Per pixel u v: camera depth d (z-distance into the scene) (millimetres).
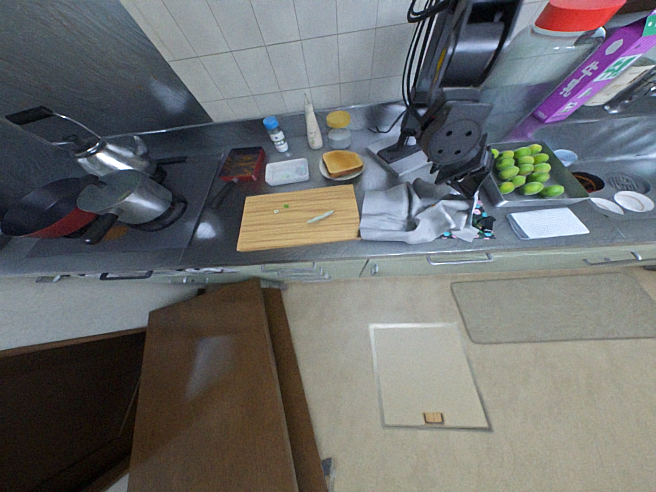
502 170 440
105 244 490
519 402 846
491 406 850
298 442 750
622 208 526
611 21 412
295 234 426
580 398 831
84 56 420
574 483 722
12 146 566
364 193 487
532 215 391
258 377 645
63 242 511
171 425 607
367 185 499
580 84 451
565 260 672
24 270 488
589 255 579
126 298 827
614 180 638
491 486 740
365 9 365
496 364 919
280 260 418
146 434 603
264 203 483
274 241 424
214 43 406
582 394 836
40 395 637
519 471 751
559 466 746
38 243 519
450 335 998
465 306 1048
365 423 868
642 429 768
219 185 564
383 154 515
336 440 852
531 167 422
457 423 835
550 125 532
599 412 804
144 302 898
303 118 575
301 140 628
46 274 494
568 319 969
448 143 202
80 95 499
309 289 1201
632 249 506
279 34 396
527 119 555
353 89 507
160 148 670
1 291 531
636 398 812
